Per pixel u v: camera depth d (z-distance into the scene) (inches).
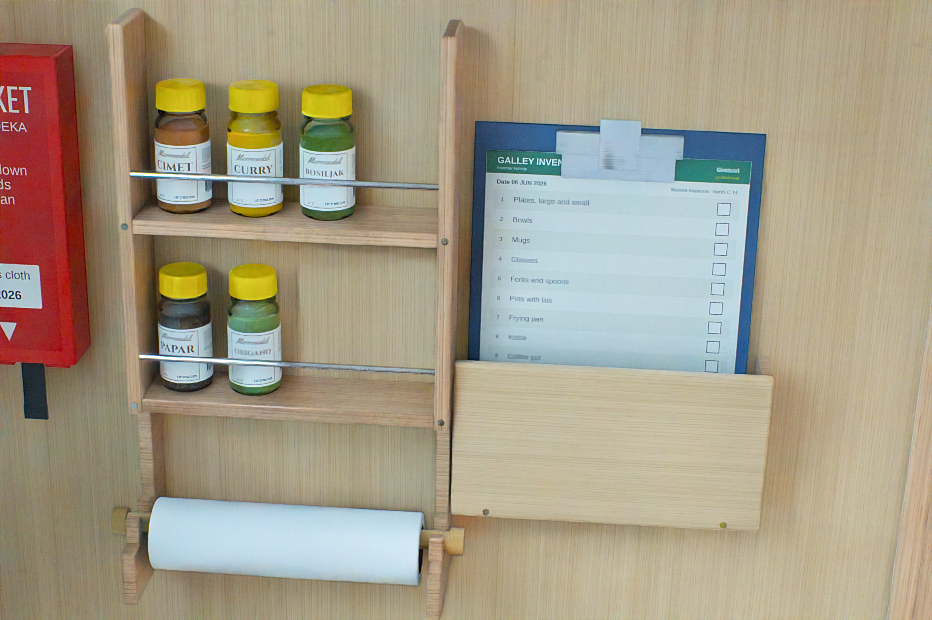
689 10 49.40
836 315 52.60
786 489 54.98
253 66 51.04
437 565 52.59
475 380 52.21
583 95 50.60
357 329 54.02
